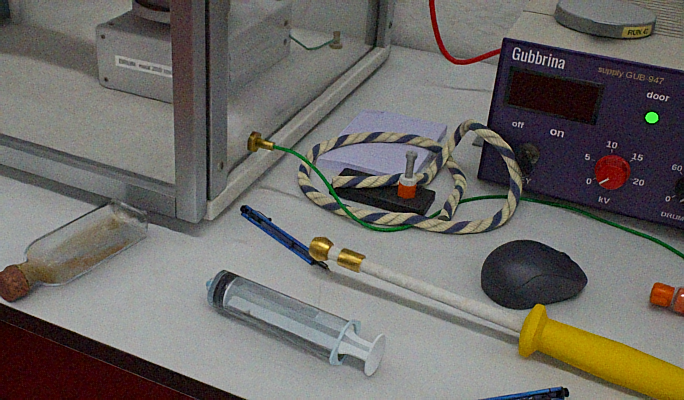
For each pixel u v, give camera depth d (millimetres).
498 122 785
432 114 989
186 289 661
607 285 693
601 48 733
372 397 563
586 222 783
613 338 632
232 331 618
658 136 724
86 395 1566
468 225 749
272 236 732
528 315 600
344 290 670
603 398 573
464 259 718
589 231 769
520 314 653
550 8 836
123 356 595
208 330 617
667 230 777
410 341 617
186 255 703
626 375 568
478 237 750
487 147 802
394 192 793
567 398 572
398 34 1199
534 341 588
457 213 786
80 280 664
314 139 913
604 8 797
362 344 576
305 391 565
